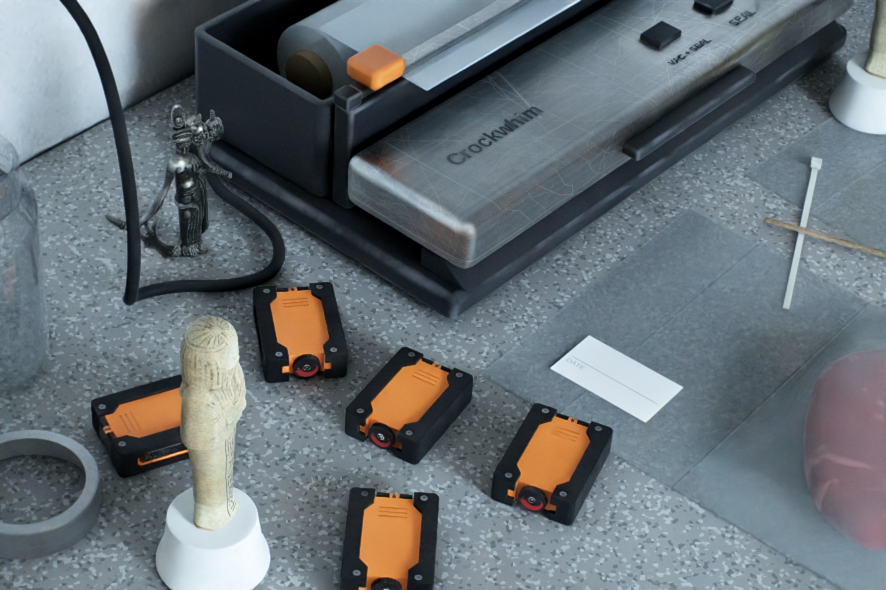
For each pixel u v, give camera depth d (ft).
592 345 3.612
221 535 3.081
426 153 3.645
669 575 3.211
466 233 3.504
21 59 3.796
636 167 3.906
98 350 3.527
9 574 3.124
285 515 3.256
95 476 3.218
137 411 3.346
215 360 2.840
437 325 3.636
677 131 3.838
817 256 3.860
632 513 3.310
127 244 3.433
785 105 4.244
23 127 3.889
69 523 3.146
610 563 3.222
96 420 3.341
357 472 3.341
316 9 4.041
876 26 4.101
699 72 3.911
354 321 3.630
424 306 3.674
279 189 3.798
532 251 3.720
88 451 3.266
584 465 3.308
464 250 3.526
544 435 3.365
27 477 3.284
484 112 3.755
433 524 3.185
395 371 3.452
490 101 3.783
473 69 3.855
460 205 3.534
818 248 3.879
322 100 3.648
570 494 3.255
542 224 3.738
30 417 3.390
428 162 3.625
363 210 3.761
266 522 3.242
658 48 3.959
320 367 3.489
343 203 3.749
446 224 3.522
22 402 3.416
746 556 3.252
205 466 2.980
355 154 3.643
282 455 3.360
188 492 3.145
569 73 3.872
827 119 4.214
